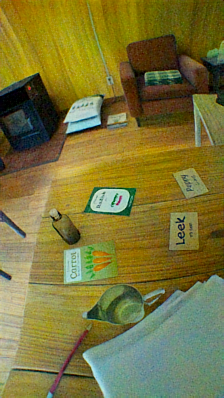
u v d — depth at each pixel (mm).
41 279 420
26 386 281
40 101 2125
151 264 385
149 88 1701
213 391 154
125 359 176
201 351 180
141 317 253
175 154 563
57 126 2574
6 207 1807
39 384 278
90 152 1980
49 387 272
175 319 221
